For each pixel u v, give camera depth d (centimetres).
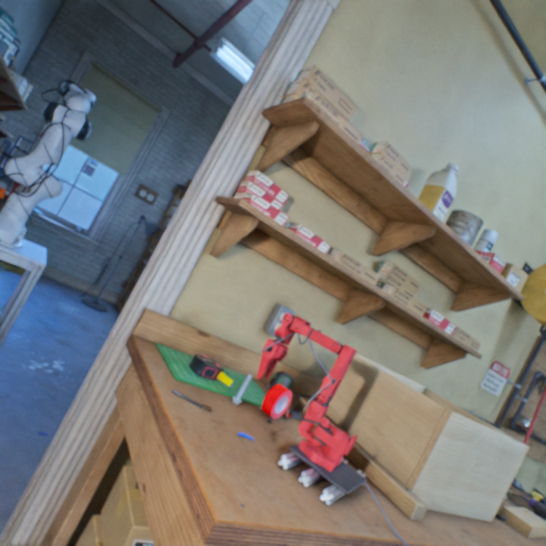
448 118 161.5
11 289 378.3
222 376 112.6
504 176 186.6
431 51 149.7
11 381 228.9
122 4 444.4
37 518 117.1
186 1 375.8
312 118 105.9
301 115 107.5
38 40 423.0
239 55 327.0
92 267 509.1
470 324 200.1
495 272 154.9
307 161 132.8
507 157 184.5
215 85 524.6
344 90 135.8
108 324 429.5
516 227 200.1
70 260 495.2
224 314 133.3
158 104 501.0
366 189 136.1
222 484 62.7
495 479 114.1
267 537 58.9
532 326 228.8
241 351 134.0
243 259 132.1
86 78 457.4
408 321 174.0
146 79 490.2
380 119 145.7
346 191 143.1
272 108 114.7
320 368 159.1
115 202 502.8
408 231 145.3
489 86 168.5
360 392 119.3
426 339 183.1
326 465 83.9
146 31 473.6
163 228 512.7
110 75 464.8
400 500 91.8
